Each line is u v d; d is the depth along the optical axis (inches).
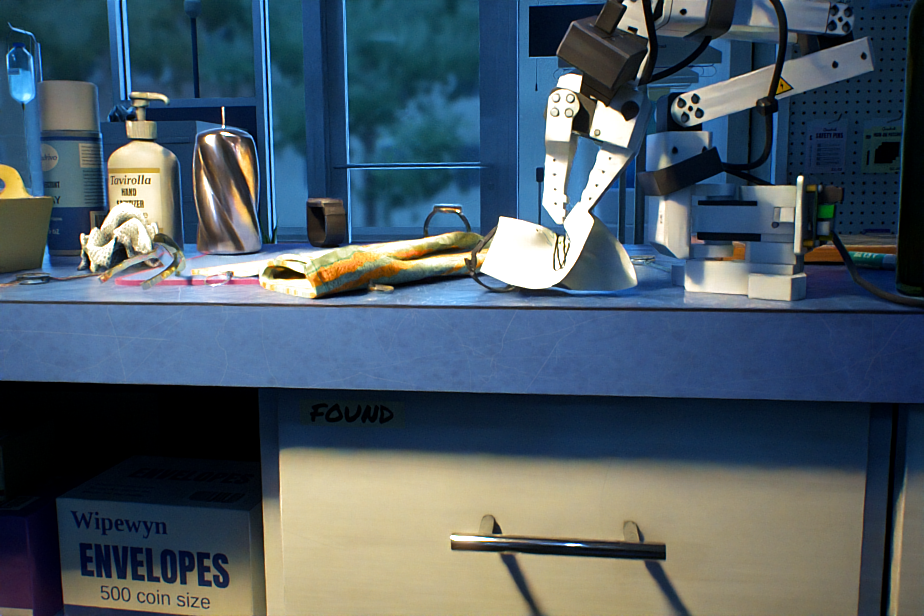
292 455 23.72
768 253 22.96
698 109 22.81
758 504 22.15
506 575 23.34
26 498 29.12
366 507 23.63
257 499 27.24
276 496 24.80
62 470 31.98
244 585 26.66
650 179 23.48
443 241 32.17
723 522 22.34
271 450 24.63
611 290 23.97
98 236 30.81
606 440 22.47
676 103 22.62
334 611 24.18
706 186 23.49
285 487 23.88
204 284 26.47
